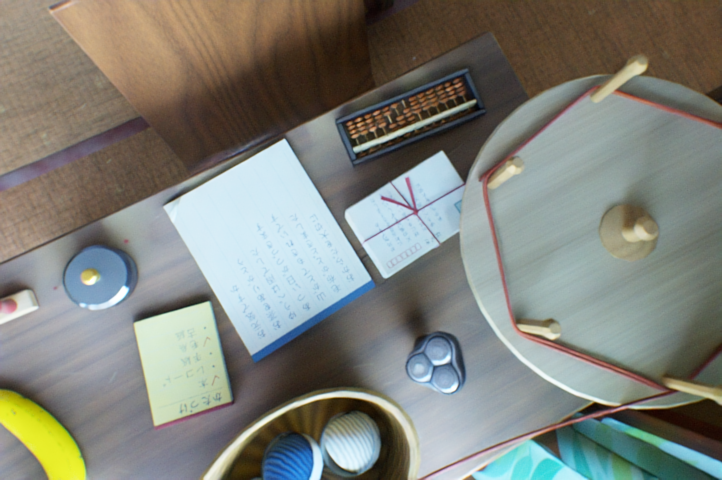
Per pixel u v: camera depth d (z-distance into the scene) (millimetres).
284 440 632
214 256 688
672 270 642
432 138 734
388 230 667
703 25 1160
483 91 747
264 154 709
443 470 591
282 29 851
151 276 689
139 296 685
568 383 618
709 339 633
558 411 692
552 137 657
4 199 1038
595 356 623
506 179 596
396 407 592
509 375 695
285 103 999
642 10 1159
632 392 620
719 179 660
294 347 686
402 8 1133
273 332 678
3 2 1090
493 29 1137
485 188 635
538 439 1027
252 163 707
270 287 686
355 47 972
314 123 728
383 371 687
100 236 693
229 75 873
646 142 662
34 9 1091
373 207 670
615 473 790
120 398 668
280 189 704
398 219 670
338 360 686
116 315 681
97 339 676
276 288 686
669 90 673
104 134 1063
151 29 738
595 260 639
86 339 675
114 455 659
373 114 725
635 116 666
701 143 665
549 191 648
